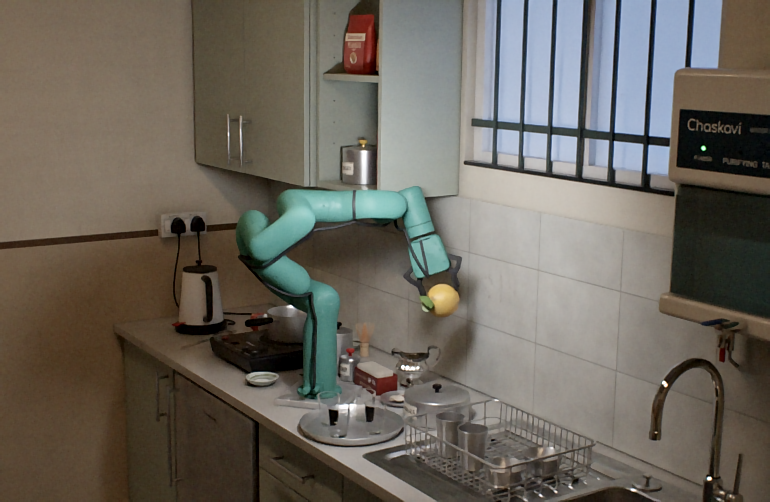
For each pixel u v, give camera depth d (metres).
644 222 2.569
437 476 2.520
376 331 3.581
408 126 3.020
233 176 4.038
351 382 3.218
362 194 2.832
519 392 2.996
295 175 3.315
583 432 2.796
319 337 2.990
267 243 2.752
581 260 2.744
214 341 3.438
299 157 3.284
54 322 3.744
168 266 3.949
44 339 3.734
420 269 2.935
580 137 2.744
